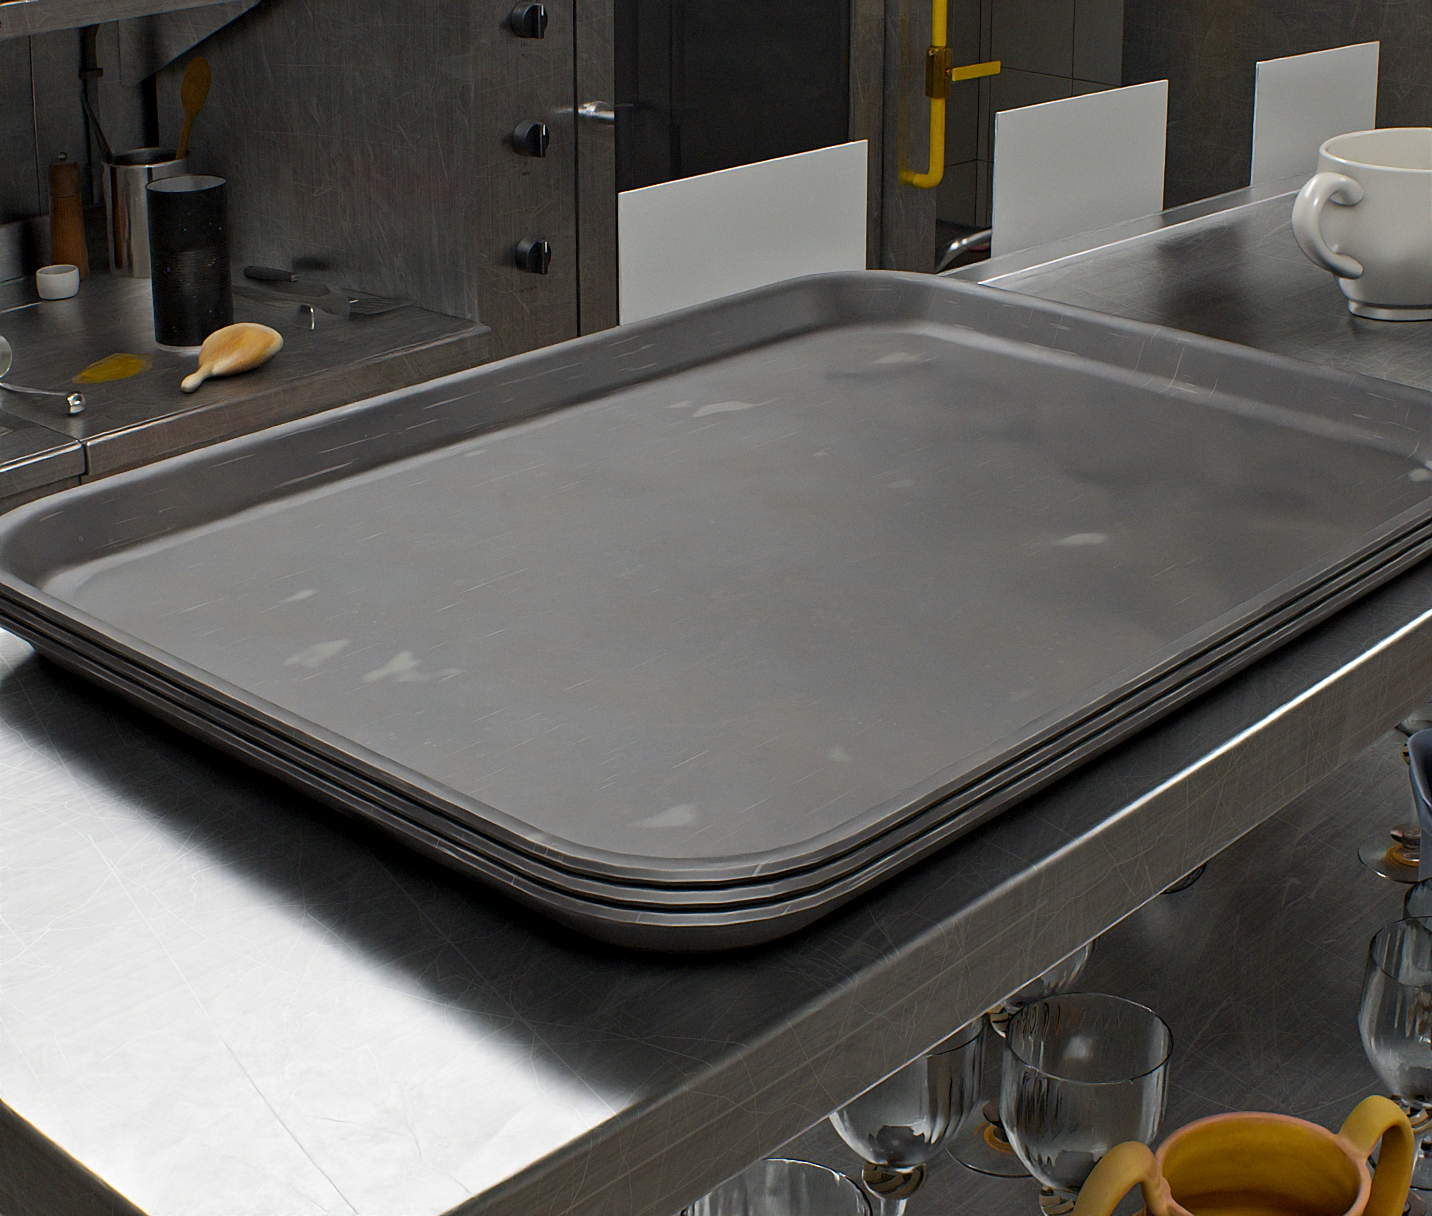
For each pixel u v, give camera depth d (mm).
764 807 568
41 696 661
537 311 2964
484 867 527
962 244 3548
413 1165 454
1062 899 582
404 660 649
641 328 897
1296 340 1008
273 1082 481
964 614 680
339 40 2925
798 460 807
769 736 604
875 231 3433
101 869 566
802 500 769
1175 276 1109
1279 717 651
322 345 2801
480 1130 466
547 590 697
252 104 3089
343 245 3034
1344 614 717
